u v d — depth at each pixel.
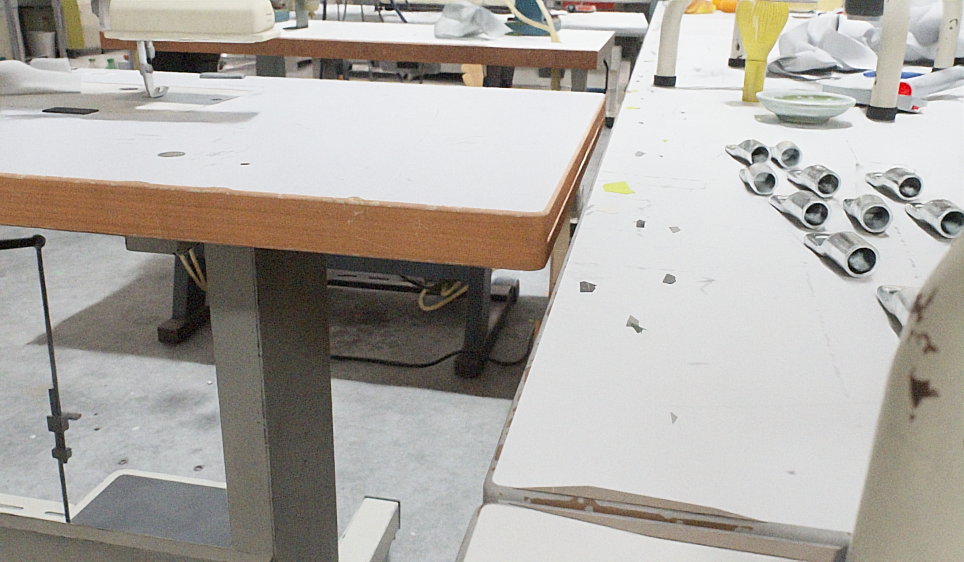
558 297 0.403
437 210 0.551
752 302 0.402
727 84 1.146
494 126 0.820
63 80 0.998
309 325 0.917
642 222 0.522
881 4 1.081
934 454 0.138
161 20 0.803
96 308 2.370
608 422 0.294
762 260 0.460
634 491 0.256
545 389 0.316
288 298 0.856
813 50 1.339
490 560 0.225
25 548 0.947
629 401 0.309
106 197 0.597
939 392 0.135
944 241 0.500
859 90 0.977
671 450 0.278
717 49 1.626
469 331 2.043
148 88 0.930
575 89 2.801
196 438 1.743
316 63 2.901
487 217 0.546
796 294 0.413
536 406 0.304
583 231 0.503
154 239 0.658
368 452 1.707
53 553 0.941
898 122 0.887
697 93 1.059
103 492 1.357
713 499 0.253
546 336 0.361
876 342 0.362
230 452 0.852
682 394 0.315
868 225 0.516
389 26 2.222
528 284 2.617
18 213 0.616
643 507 0.249
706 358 0.344
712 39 1.847
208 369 2.035
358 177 0.618
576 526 0.239
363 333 2.249
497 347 2.185
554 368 0.333
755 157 0.693
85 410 1.840
